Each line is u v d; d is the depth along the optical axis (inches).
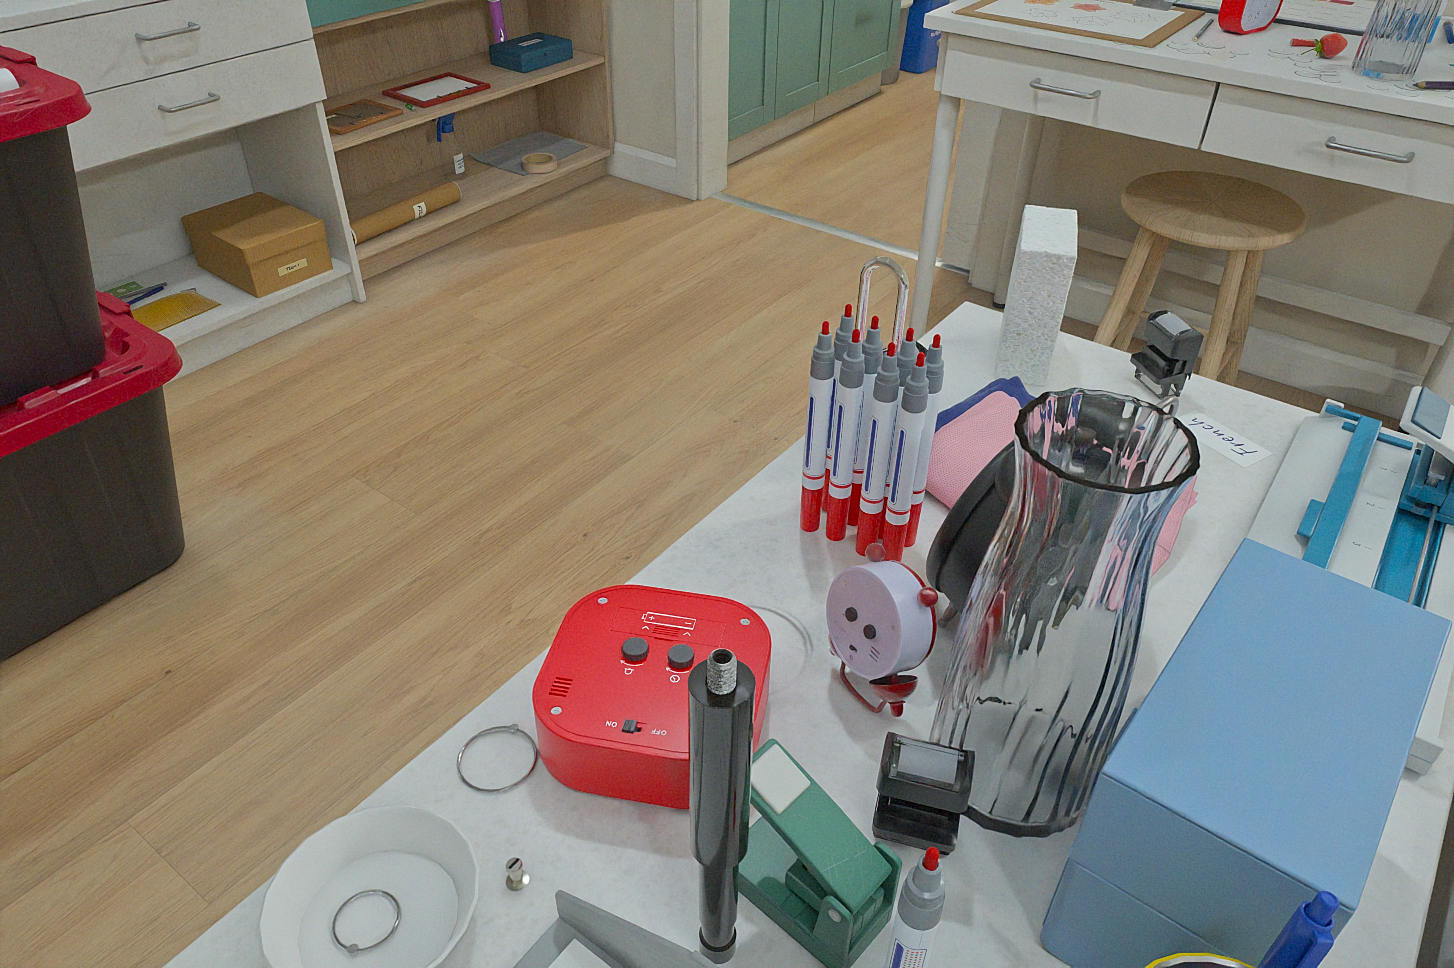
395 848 18.40
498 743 20.47
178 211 92.95
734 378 86.15
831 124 136.86
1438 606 23.21
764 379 86.07
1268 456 28.43
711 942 16.63
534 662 22.18
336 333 91.55
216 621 63.29
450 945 16.26
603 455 77.34
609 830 18.94
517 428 80.06
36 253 52.66
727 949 16.72
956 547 20.71
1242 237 66.97
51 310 54.78
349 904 17.58
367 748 55.82
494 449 77.83
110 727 56.79
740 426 80.54
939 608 23.60
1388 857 18.64
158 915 48.15
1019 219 90.92
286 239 88.17
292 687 59.17
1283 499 26.22
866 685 21.75
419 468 75.85
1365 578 23.61
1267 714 15.13
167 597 64.91
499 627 63.09
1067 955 16.82
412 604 64.61
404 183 110.50
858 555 25.02
